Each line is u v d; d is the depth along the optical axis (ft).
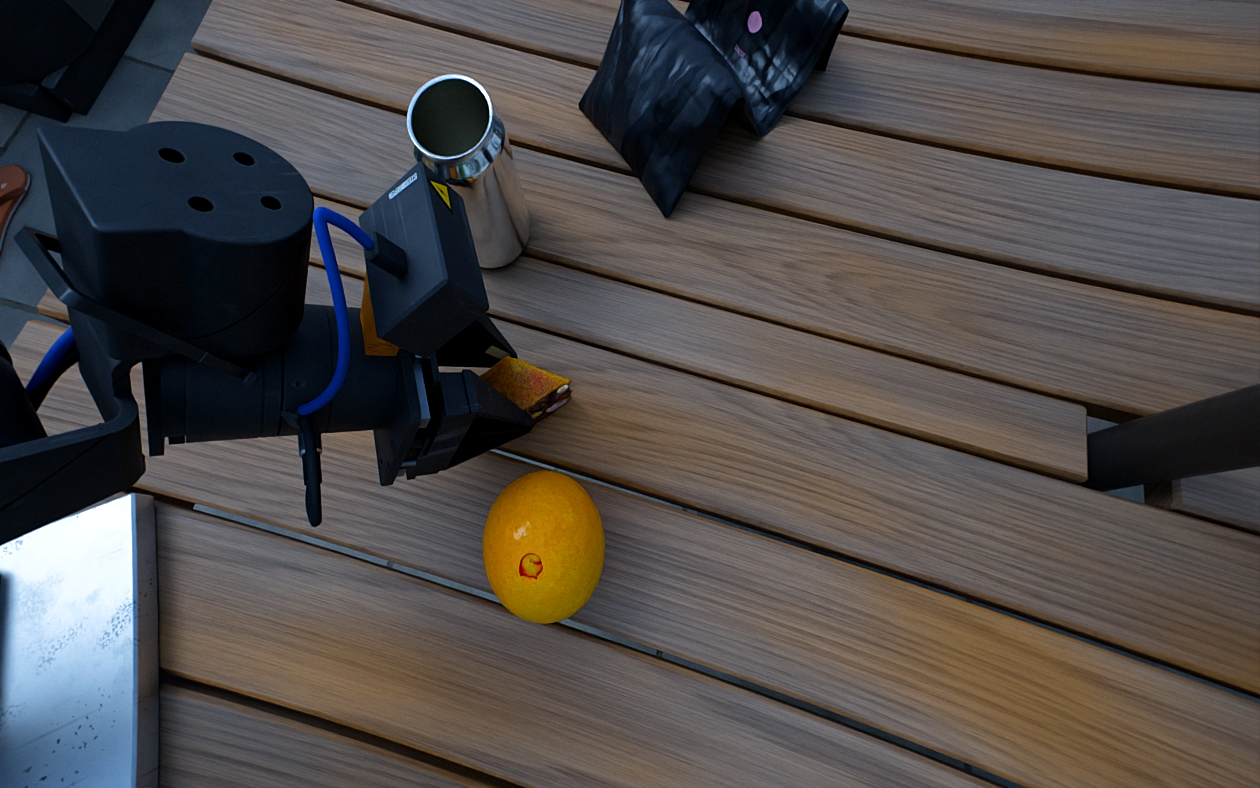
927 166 1.583
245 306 0.738
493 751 1.190
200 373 0.821
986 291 1.475
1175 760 1.190
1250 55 1.655
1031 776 1.178
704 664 1.238
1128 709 1.212
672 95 1.400
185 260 0.672
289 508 1.334
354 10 1.754
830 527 1.311
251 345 0.786
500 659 1.238
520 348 1.442
